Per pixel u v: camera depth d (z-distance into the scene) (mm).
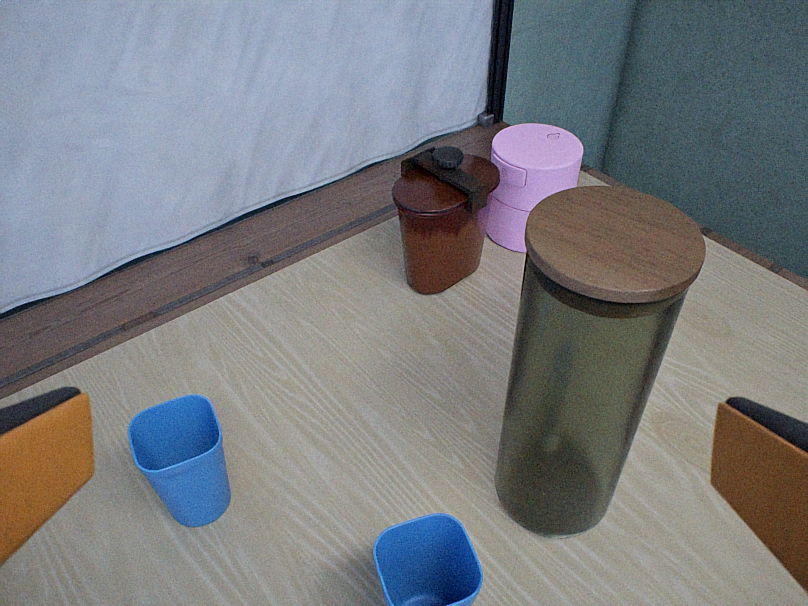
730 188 1493
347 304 766
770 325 747
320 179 944
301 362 700
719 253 841
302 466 608
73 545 551
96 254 786
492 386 679
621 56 1531
